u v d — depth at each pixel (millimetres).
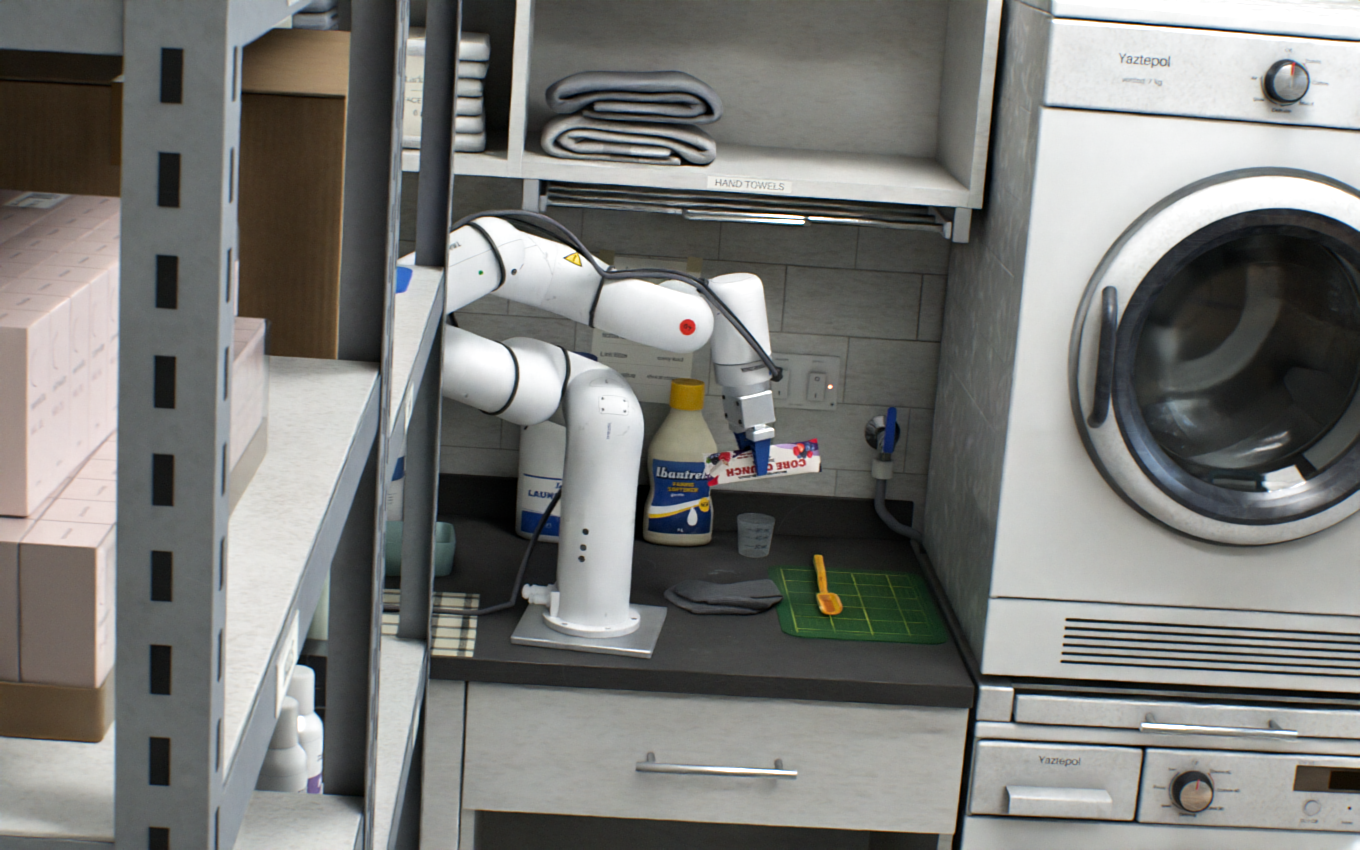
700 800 2927
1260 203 2716
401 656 2637
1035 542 2857
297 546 1296
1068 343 2797
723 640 2986
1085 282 2779
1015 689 2958
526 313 3383
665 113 3037
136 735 902
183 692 898
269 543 1298
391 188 1678
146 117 844
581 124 3048
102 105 1809
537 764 2908
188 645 894
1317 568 2877
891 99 3314
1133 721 2912
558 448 3299
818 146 3327
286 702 1952
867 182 3042
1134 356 2778
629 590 2973
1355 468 2805
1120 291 2739
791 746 2913
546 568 3223
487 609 3001
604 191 3183
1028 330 2792
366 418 1609
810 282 3384
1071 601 2883
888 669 2923
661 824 3564
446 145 2562
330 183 1836
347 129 1702
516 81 2979
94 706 1001
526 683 2866
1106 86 2719
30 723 1002
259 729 1084
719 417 3429
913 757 2921
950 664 2957
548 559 3263
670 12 3274
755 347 2917
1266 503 2816
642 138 3053
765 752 2914
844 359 3413
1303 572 2877
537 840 3564
